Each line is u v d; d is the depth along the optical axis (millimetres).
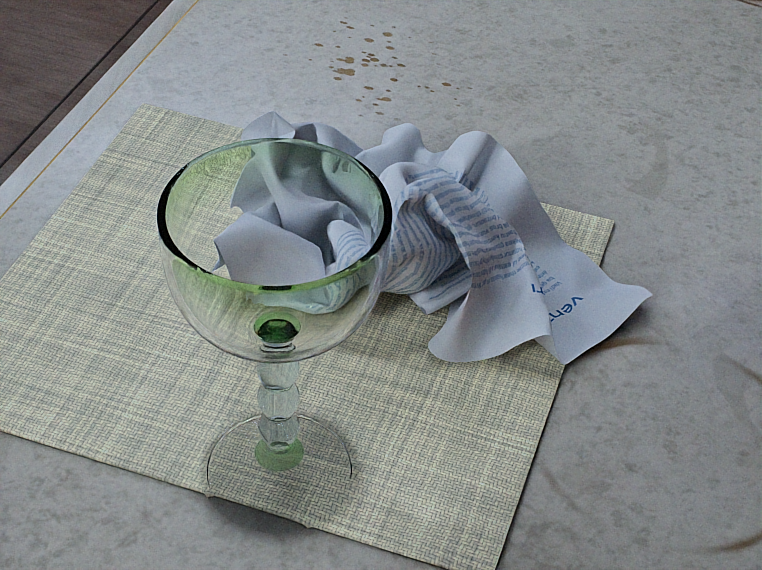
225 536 605
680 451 650
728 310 719
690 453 649
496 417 658
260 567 594
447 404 662
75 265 721
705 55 886
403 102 837
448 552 601
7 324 688
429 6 914
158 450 635
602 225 760
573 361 689
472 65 868
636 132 825
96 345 681
